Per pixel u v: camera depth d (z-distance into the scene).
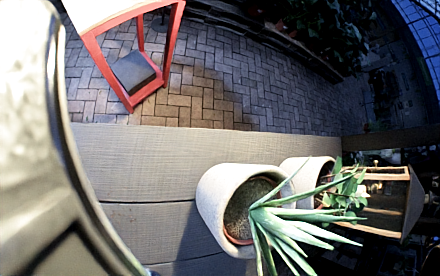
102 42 0.875
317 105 2.195
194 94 1.255
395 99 5.820
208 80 1.332
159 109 1.103
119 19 0.269
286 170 0.302
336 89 2.776
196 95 1.263
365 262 1.048
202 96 1.290
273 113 1.662
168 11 1.121
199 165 0.250
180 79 1.207
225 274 0.239
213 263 0.232
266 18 1.445
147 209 0.199
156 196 0.209
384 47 5.871
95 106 0.852
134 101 0.891
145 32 1.073
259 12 1.258
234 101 1.436
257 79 1.615
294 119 1.836
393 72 5.581
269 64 1.757
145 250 0.182
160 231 0.201
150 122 1.060
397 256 2.305
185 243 0.217
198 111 1.256
